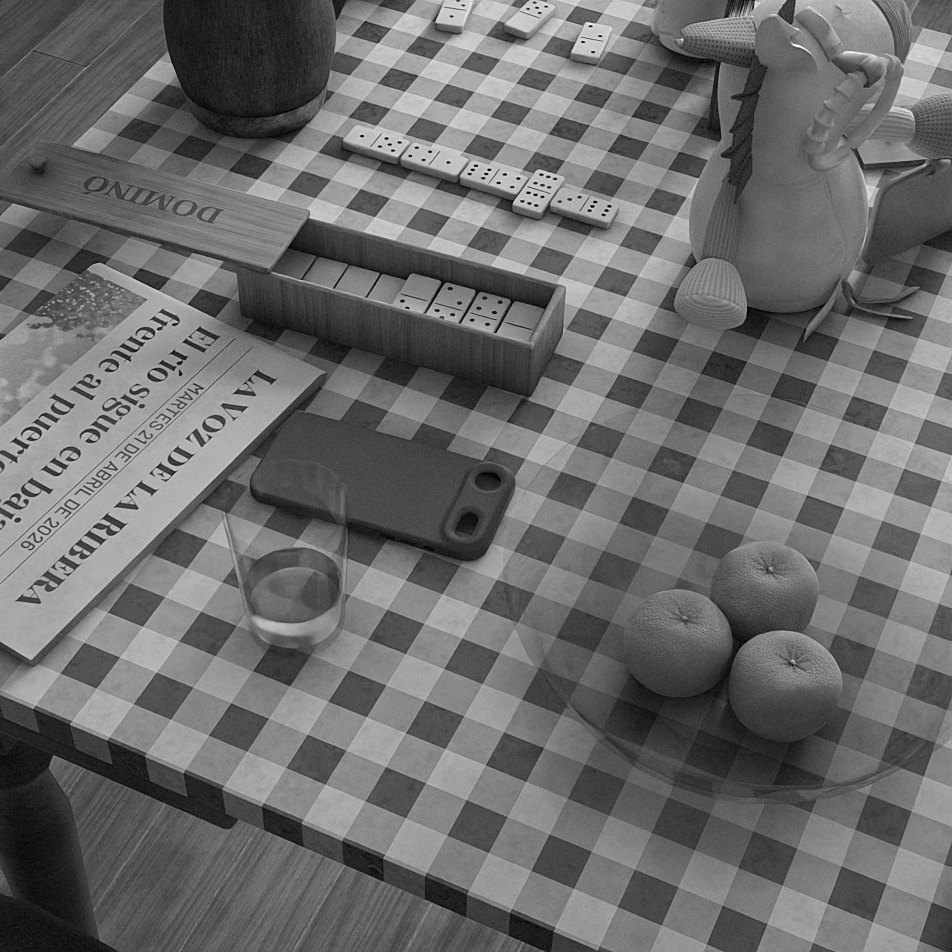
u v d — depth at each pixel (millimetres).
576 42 1472
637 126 1409
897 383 1219
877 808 991
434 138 1394
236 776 998
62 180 1269
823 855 971
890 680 1051
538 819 983
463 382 1213
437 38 1486
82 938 1260
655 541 1120
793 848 973
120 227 1236
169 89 1432
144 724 1021
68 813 1360
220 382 1194
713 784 1000
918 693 1045
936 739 1023
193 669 1047
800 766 1009
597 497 1144
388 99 1428
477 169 1356
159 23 2828
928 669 1056
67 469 1140
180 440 1158
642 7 1522
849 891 956
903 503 1145
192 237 1230
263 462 1147
